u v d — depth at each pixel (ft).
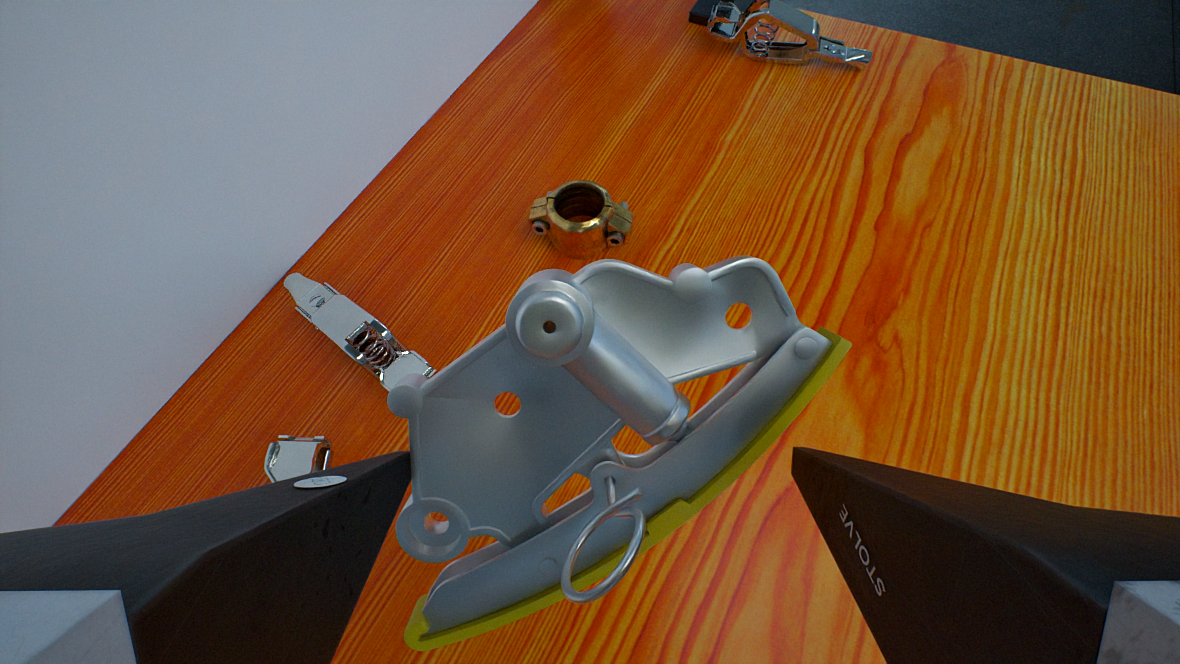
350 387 1.133
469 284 1.254
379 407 1.108
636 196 1.370
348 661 0.883
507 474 0.339
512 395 1.109
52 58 0.755
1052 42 5.677
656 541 0.336
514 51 1.701
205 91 0.960
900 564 0.217
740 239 1.287
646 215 1.337
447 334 1.189
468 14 1.531
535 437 0.333
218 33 0.942
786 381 0.316
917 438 1.028
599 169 1.424
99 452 1.041
